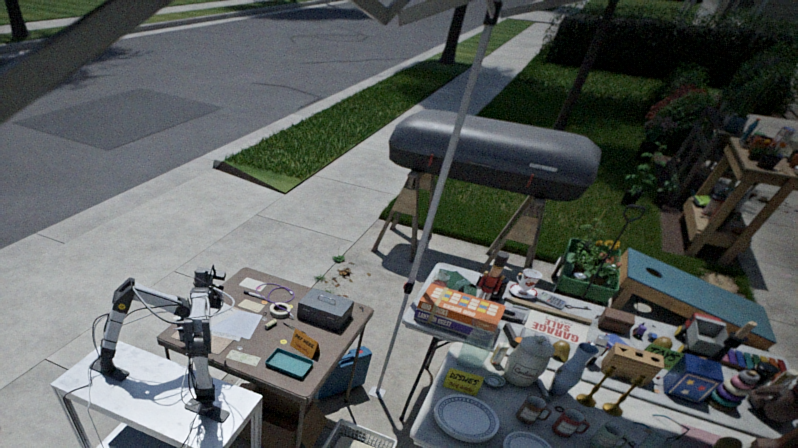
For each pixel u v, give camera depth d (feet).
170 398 6.298
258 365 6.658
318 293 7.537
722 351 6.352
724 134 15.801
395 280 13.133
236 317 7.430
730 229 14.419
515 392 6.371
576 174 10.670
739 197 13.333
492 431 5.669
